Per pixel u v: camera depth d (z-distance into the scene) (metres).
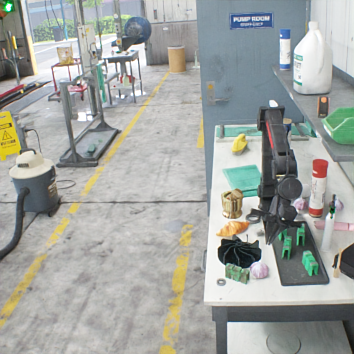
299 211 1.470
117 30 7.897
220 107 2.741
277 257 1.220
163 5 10.141
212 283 1.141
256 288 1.103
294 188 1.063
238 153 2.024
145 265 2.648
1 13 10.292
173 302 2.293
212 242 1.336
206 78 2.658
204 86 2.685
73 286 2.485
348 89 1.561
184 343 1.993
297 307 1.070
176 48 9.030
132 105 6.745
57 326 2.156
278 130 1.208
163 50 10.730
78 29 5.567
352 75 1.622
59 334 2.098
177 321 2.146
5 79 11.383
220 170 1.874
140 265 2.651
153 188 3.725
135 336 2.061
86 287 2.469
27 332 2.117
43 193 3.257
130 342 2.023
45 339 2.065
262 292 1.084
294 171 1.128
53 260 2.764
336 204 1.426
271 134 1.204
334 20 1.831
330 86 1.499
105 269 2.634
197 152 4.482
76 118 6.293
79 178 4.075
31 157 3.189
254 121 2.756
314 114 1.266
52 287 2.484
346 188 1.603
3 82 10.864
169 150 4.609
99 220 3.250
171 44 10.631
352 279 1.089
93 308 2.285
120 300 2.339
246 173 1.791
